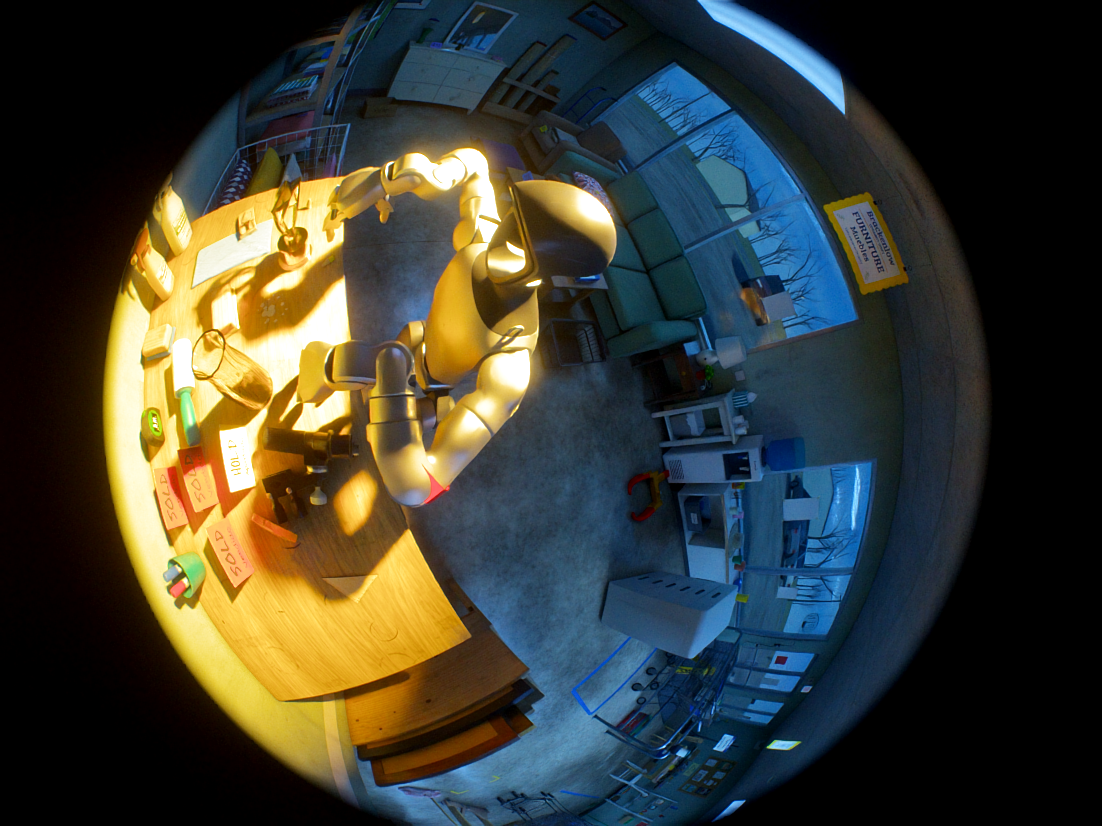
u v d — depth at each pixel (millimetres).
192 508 153
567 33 818
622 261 1923
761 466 1774
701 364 2050
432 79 1082
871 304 900
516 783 764
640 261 2105
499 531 1458
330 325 401
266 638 176
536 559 1561
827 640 1165
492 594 1346
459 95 1421
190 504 151
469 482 1412
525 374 369
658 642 1291
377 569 384
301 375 271
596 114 1959
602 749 1440
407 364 290
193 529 141
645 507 2271
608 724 1358
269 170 316
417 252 1398
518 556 1495
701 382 2063
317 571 311
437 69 967
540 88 1711
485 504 1442
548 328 1769
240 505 241
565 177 1778
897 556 556
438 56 792
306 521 325
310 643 242
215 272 205
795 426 1704
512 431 1621
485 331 361
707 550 2293
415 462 283
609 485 2034
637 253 2112
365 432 425
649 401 2401
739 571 2333
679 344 2424
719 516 2460
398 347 284
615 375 2278
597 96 1792
